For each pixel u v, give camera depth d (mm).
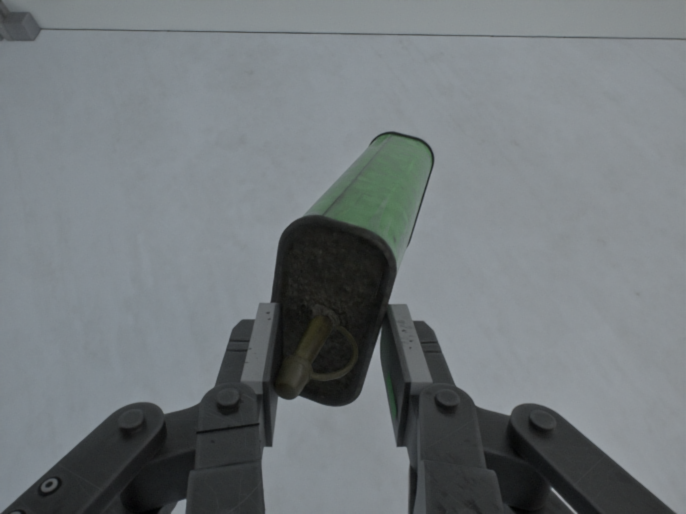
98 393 381
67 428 368
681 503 326
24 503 72
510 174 474
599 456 83
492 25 569
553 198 457
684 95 518
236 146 508
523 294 408
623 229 437
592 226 440
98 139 522
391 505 332
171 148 511
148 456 84
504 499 93
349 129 514
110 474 77
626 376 370
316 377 116
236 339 121
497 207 455
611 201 453
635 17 545
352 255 125
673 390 363
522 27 568
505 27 570
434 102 529
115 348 400
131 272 436
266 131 518
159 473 87
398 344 114
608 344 383
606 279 412
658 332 387
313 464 348
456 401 93
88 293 427
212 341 399
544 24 562
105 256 446
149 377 386
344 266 127
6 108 554
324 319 133
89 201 479
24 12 603
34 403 379
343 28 590
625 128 498
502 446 90
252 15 584
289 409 368
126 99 553
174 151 509
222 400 91
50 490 74
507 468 89
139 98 553
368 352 136
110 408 375
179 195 478
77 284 432
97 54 596
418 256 431
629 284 409
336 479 342
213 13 586
